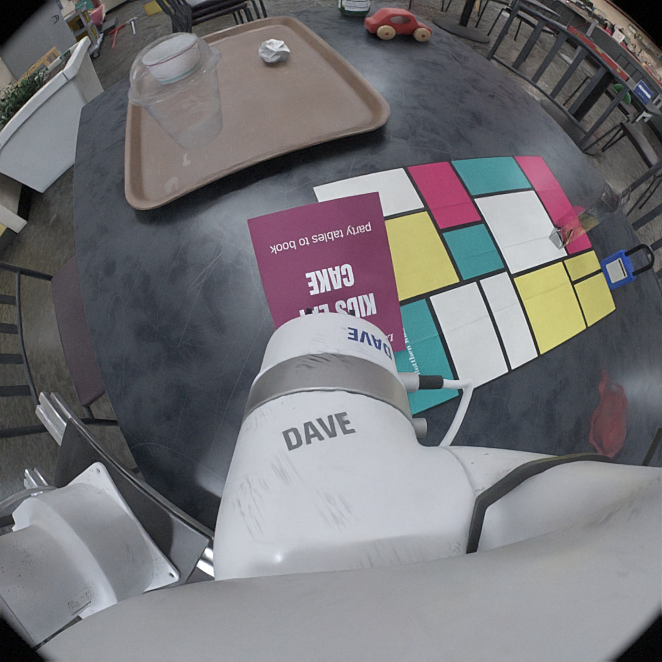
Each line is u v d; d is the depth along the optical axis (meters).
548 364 0.254
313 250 0.220
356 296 0.234
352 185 0.282
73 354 0.527
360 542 0.063
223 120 0.297
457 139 0.299
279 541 0.062
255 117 0.297
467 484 0.079
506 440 0.242
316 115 0.297
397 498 0.074
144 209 0.256
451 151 0.295
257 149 0.287
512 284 0.267
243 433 0.106
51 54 0.630
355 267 0.227
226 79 0.315
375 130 0.297
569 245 0.278
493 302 0.263
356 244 0.222
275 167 0.286
